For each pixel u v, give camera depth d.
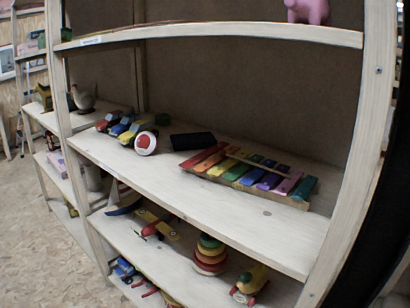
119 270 1.096
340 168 0.608
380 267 0.590
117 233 0.899
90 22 1.203
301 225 0.429
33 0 1.136
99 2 1.093
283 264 0.352
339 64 0.528
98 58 1.247
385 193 0.542
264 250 0.382
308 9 0.350
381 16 0.166
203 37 0.772
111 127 0.858
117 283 1.102
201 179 0.583
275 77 0.661
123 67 1.115
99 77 1.296
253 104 0.739
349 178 0.245
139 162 0.662
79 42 0.555
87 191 1.147
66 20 1.408
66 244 1.444
